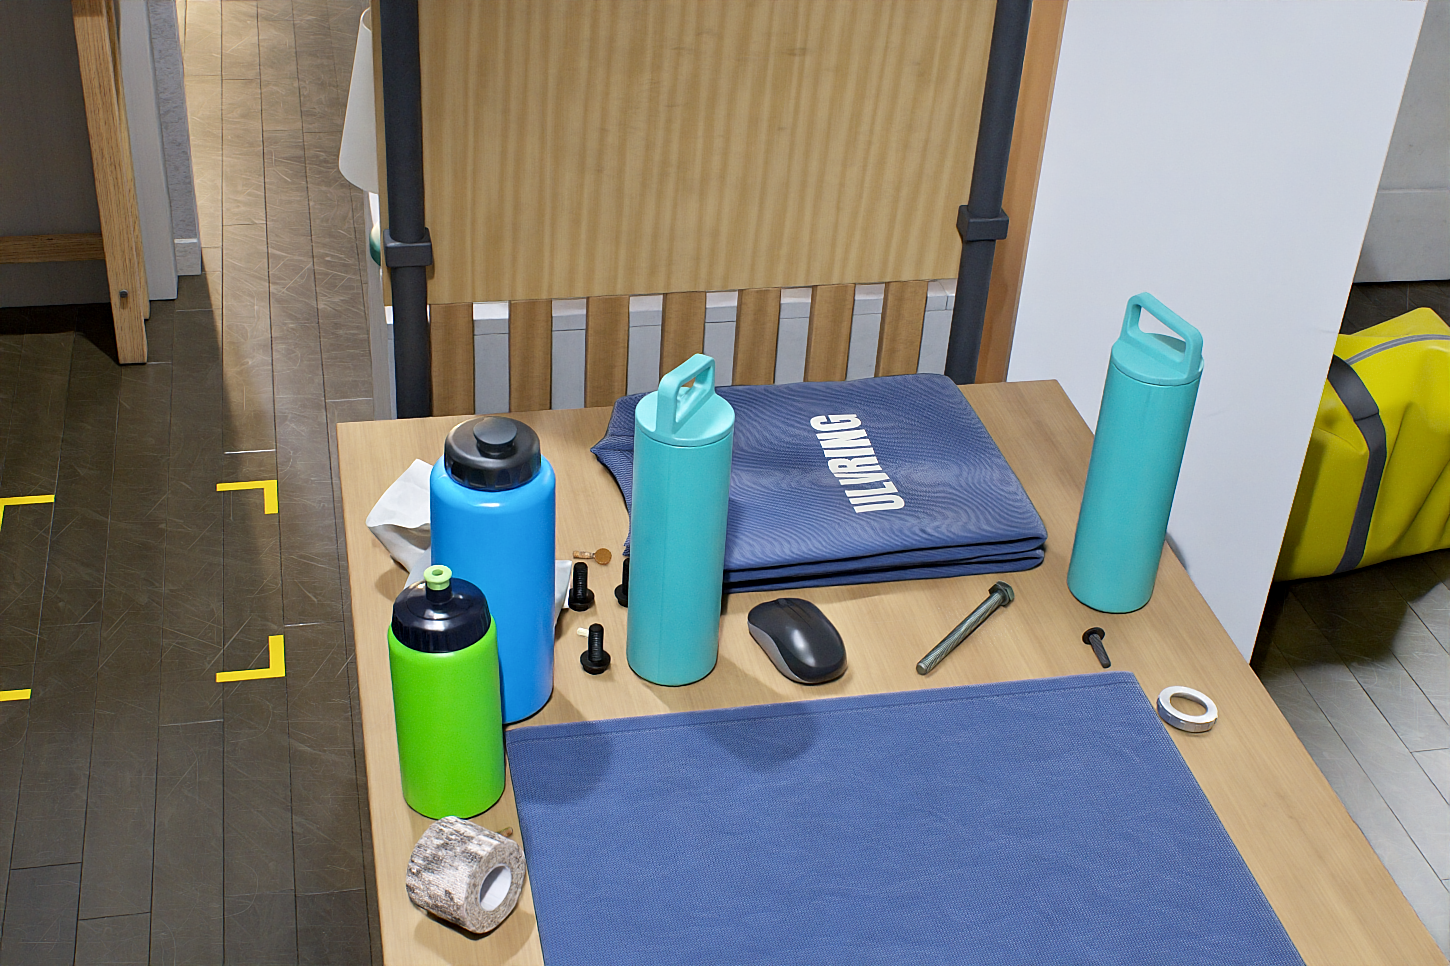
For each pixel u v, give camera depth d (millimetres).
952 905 1316
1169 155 1927
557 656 1517
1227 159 1932
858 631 1566
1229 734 1487
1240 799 1427
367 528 1643
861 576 1616
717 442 1376
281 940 2255
